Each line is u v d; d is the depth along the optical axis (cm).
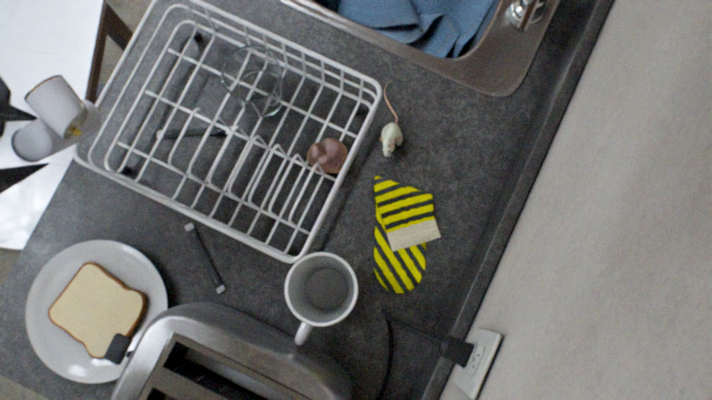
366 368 87.2
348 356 87.5
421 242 89.4
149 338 69.2
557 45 94.0
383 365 87.3
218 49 93.9
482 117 92.4
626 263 40.6
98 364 86.3
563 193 64.4
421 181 91.0
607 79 68.4
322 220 83.5
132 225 90.1
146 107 92.6
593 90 72.6
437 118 92.4
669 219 37.4
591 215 52.2
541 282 57.5
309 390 68.4
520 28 86.3
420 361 87.4
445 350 67.1
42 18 111.4
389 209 90.0
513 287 66.8
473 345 67.3
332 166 87.8
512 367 54.2
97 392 86.7
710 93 40.0
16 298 88.6
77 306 86.5
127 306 86.5
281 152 91.6
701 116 39.7
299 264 74.7
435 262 89.4
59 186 90.9
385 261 89.1
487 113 92.5
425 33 107.8
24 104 109.1
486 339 64.4
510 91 92.7
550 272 56.1
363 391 86.8
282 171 91.2
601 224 48.7
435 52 106.4
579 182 60.4
